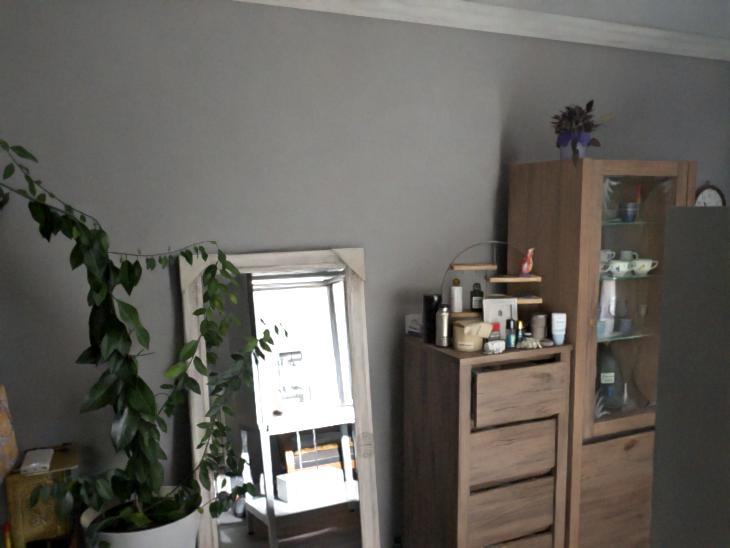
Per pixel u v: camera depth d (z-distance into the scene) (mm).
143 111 2212
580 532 2491
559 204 2411
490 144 2814
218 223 2362
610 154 3105
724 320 940
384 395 2735
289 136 2435
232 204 2375
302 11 2402
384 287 2677
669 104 3228
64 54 2093
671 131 3255
